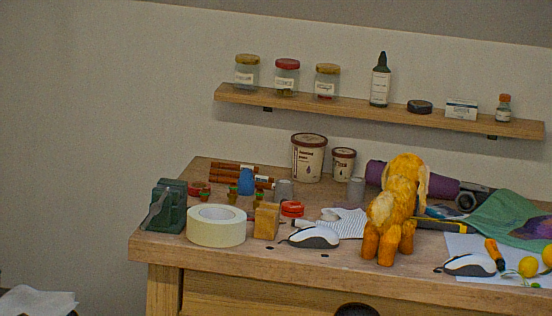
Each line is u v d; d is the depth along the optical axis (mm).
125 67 3606
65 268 3781
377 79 3427
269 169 3565
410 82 3481
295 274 2996
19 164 3729
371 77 3496
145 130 3640
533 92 3432
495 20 3327
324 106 3432
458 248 3132
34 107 3680
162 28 3562
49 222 3756
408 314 3033
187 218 3063
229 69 3557
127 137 3654
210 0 3486
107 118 3651
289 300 3075
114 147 3667
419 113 3411
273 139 3583
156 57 3584
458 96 3468
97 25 3591
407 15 3379
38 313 2881
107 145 3670
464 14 3328
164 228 3084
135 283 3755
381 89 3430
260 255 3005
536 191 3493
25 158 3721
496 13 3298
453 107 3398
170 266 3094
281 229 3164
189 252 3028
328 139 3557
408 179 3078
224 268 3022
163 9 3549
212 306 3112
